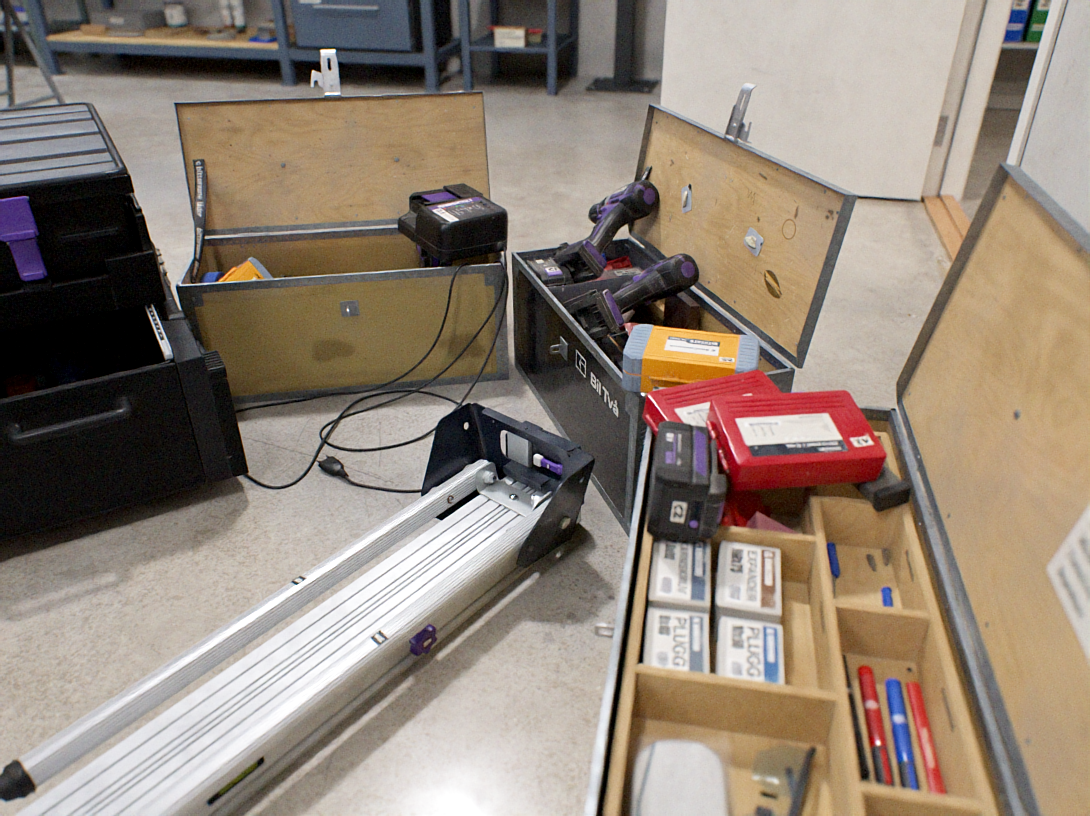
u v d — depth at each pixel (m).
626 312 1.411
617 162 3.151
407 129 1.738
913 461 0.983
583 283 1.547
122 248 1.341
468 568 1.100
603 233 1.576
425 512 1.211
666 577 0.855
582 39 4.597
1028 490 0.716
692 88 2.725
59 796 0.853
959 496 0.844
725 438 0.930
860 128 2.654
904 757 0.718
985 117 3.783
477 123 1.758
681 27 2.643
